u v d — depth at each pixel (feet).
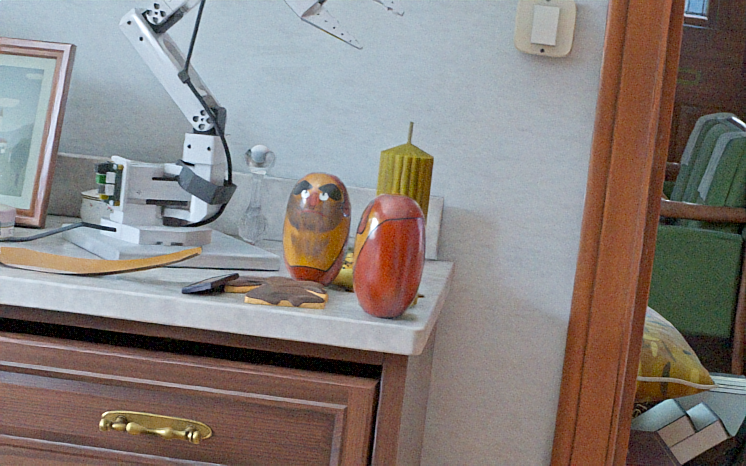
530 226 7.113
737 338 20.957
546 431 7.254
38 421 5.843
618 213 7.021
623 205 7.018
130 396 5.799
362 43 7.049
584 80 6.989
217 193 6.346
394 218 5.578
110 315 5.685
